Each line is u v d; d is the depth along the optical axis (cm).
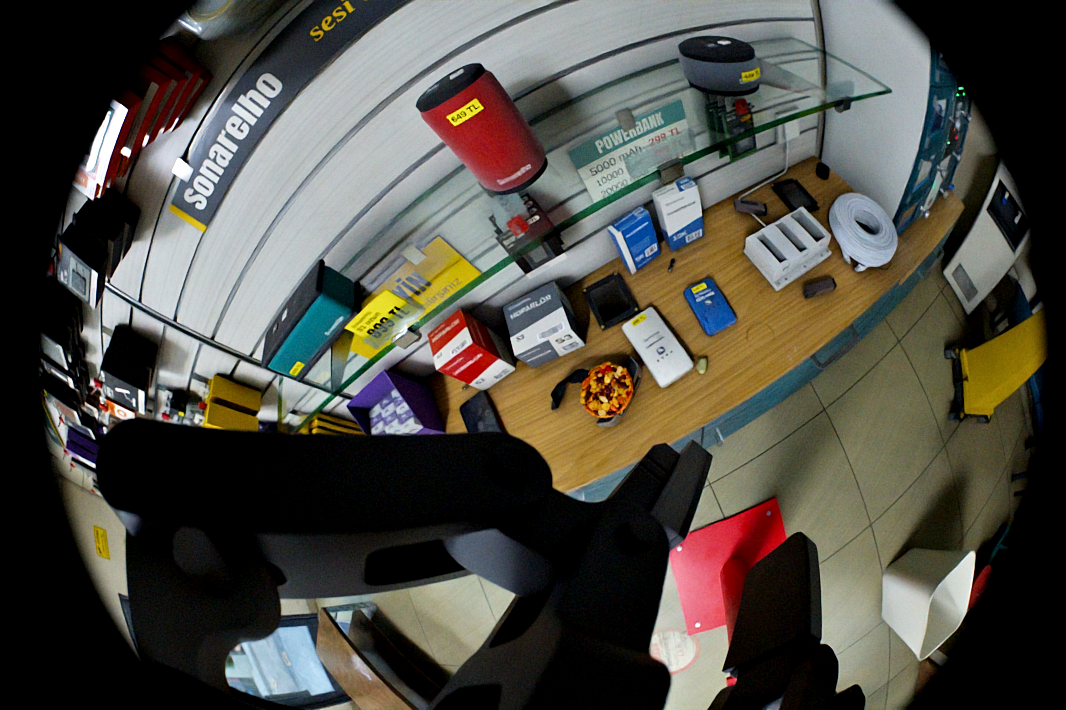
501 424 65.0
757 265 51.2
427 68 25.6
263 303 41.2
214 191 22.2
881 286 38.0
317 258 40.6
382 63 22.2
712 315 52.4
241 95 15.0
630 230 53.1
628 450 53.0
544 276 63.4
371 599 167.5
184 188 18.3
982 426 42.0
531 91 32.3
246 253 32.8
